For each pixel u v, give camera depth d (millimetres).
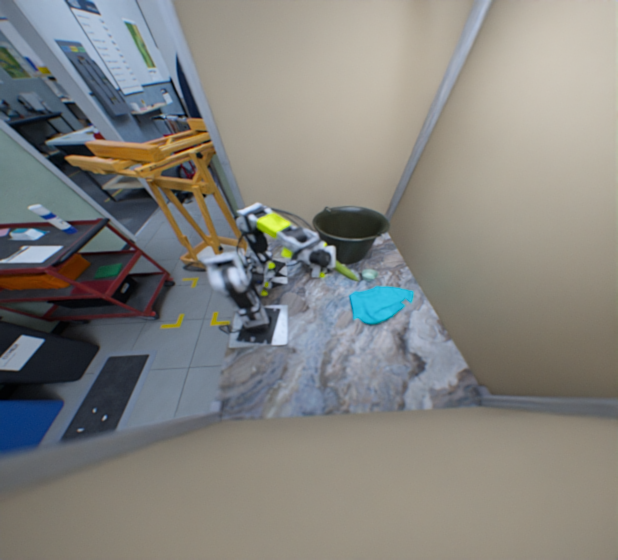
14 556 96
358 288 878
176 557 90
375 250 1051
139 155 981
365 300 822
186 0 477
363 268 962
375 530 100
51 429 1117
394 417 454
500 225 508
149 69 2811
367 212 916
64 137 2375
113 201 2988
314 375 637
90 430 1102
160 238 2339
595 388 362
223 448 270
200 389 1241
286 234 556
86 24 1935
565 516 102
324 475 167
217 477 175
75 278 1254
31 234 1083
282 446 263
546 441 224
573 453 185
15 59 3713
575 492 123
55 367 1162
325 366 655
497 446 217
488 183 531
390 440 264
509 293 499
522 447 209
